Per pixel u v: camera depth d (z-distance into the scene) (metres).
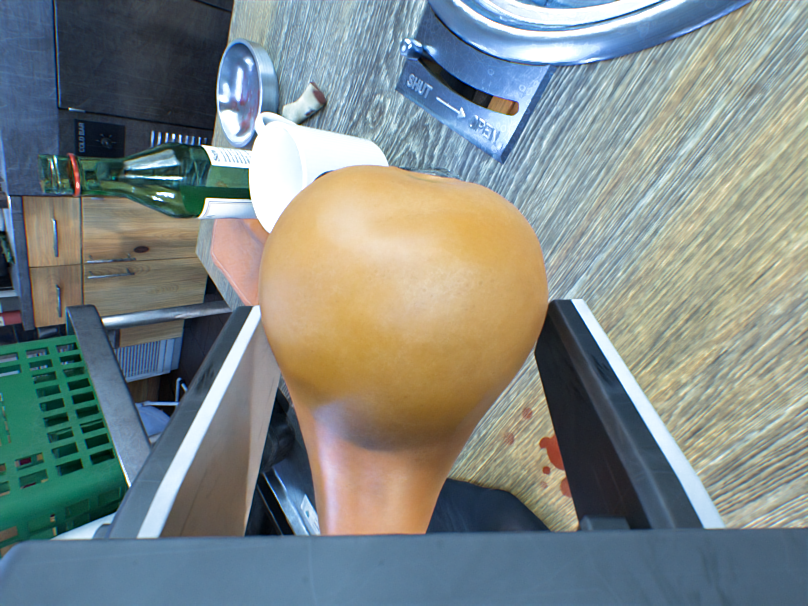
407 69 0.332
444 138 0.318
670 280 0.228
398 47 0.337
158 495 0.063
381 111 0.360
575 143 0.253
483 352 0.080
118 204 1.770
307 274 0.079
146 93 1.576
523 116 0.271
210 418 0.075
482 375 0.083
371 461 0.095
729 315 0.212
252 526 1.428
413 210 0.081
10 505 0.478
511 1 0.281
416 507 0.108
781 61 0.187
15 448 0.520
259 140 0.333
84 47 1.388
